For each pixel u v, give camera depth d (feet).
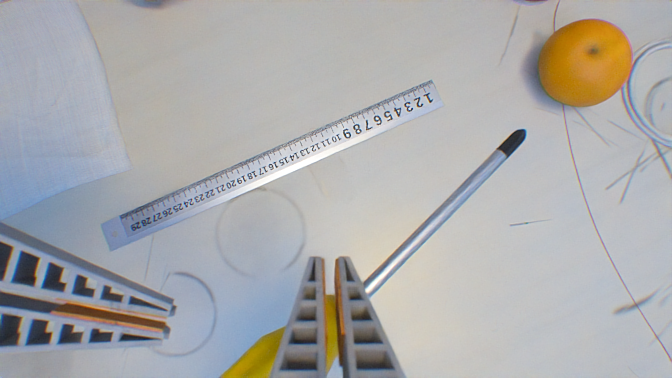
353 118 1.235
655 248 1.186
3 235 0.408
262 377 0.468
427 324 1.168
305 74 1.260
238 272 1.191
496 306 1.172
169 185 1.223
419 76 1.255
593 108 1.239
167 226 1.202
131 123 1.247
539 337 1.160
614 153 1.221
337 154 1.229
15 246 0.410
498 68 1.256
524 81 1.251
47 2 1.293
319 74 1.259
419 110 1.237
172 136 1.241
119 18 1.288
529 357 1.154
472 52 1.263
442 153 1.226
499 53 1.262
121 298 0.461
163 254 1.199
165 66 1.267
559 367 1.150
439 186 1.215
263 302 1.180
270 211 1.211
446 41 1.268
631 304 1.168
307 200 1.213
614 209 1.201
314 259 0.488
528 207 1.205
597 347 1.155
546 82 1.146
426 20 1.277
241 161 1.229
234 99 1.252
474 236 1.196
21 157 1.234
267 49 1.270
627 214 1.199
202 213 1.212
